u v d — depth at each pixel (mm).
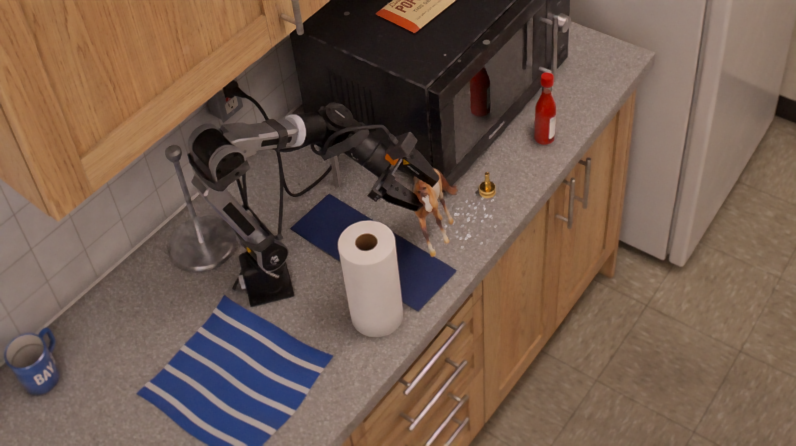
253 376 1758
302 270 1946
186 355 1809
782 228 2943
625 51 2355
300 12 1604
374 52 1998
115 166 1441
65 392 1766
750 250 2896
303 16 1687
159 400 1734
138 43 1411
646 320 2755
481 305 2081
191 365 1790
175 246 2016
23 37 1233
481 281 2031
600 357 2679
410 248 1955
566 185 2255
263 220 2065
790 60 3176
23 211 1757
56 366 1784
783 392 2497
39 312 1868
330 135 1792
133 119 1440
